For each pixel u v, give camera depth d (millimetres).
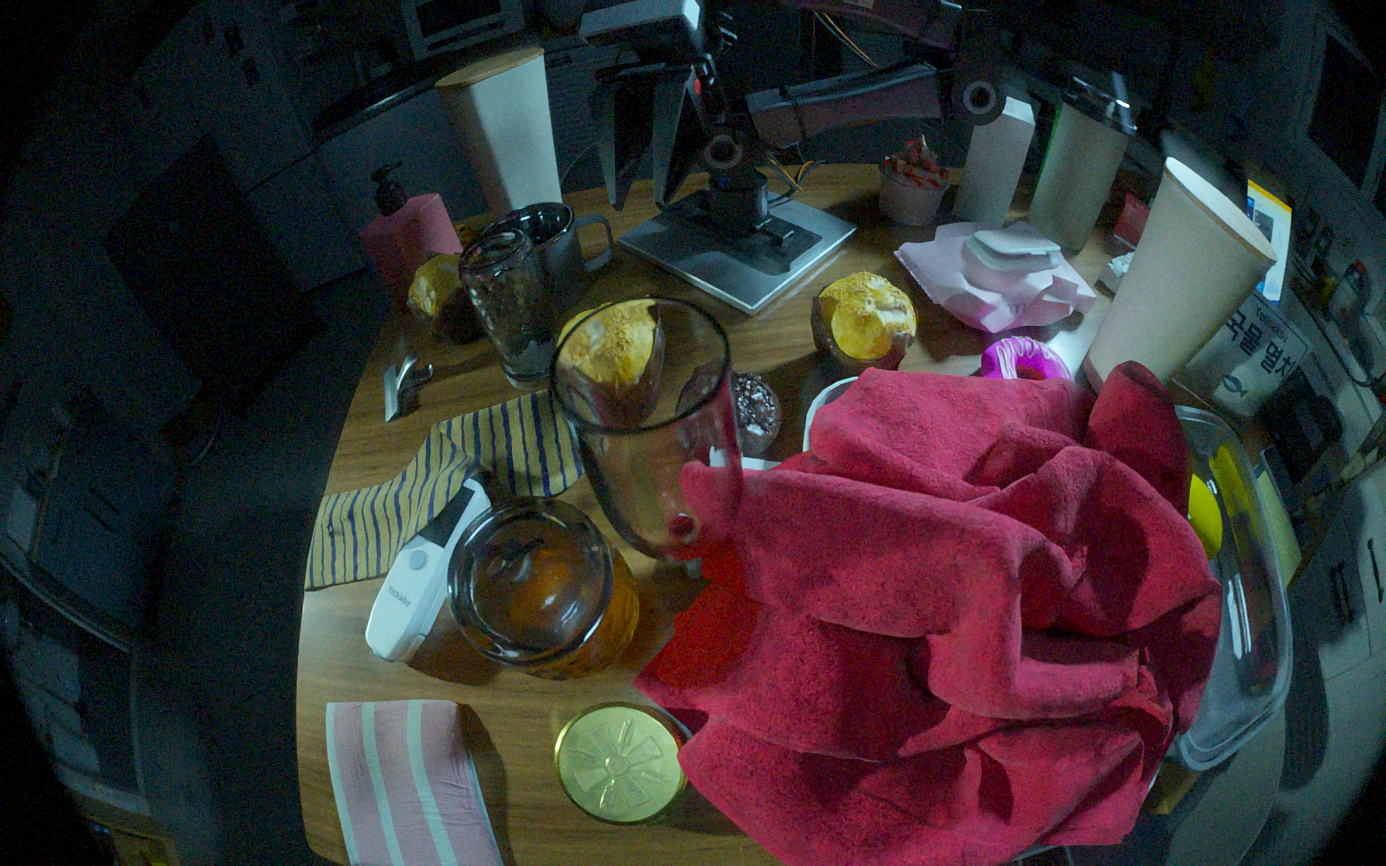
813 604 200
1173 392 372
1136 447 197
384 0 1249
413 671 263
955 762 173
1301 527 229
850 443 231
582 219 440
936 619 180
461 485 317
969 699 155
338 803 184
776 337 431
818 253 484
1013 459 214
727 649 223
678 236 513
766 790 163
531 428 372
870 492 193
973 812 136
